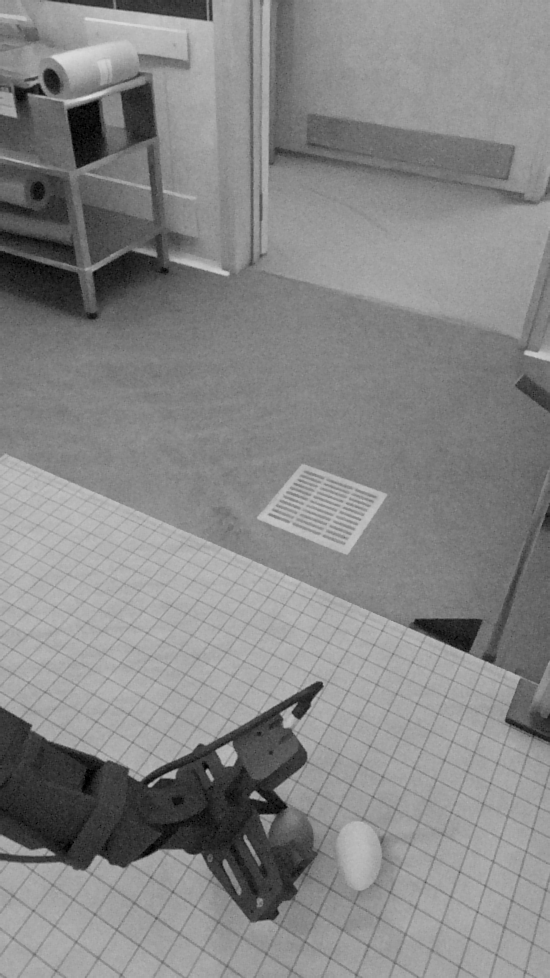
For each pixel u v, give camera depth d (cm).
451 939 65.3
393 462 238.6
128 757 77.8
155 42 295.2
